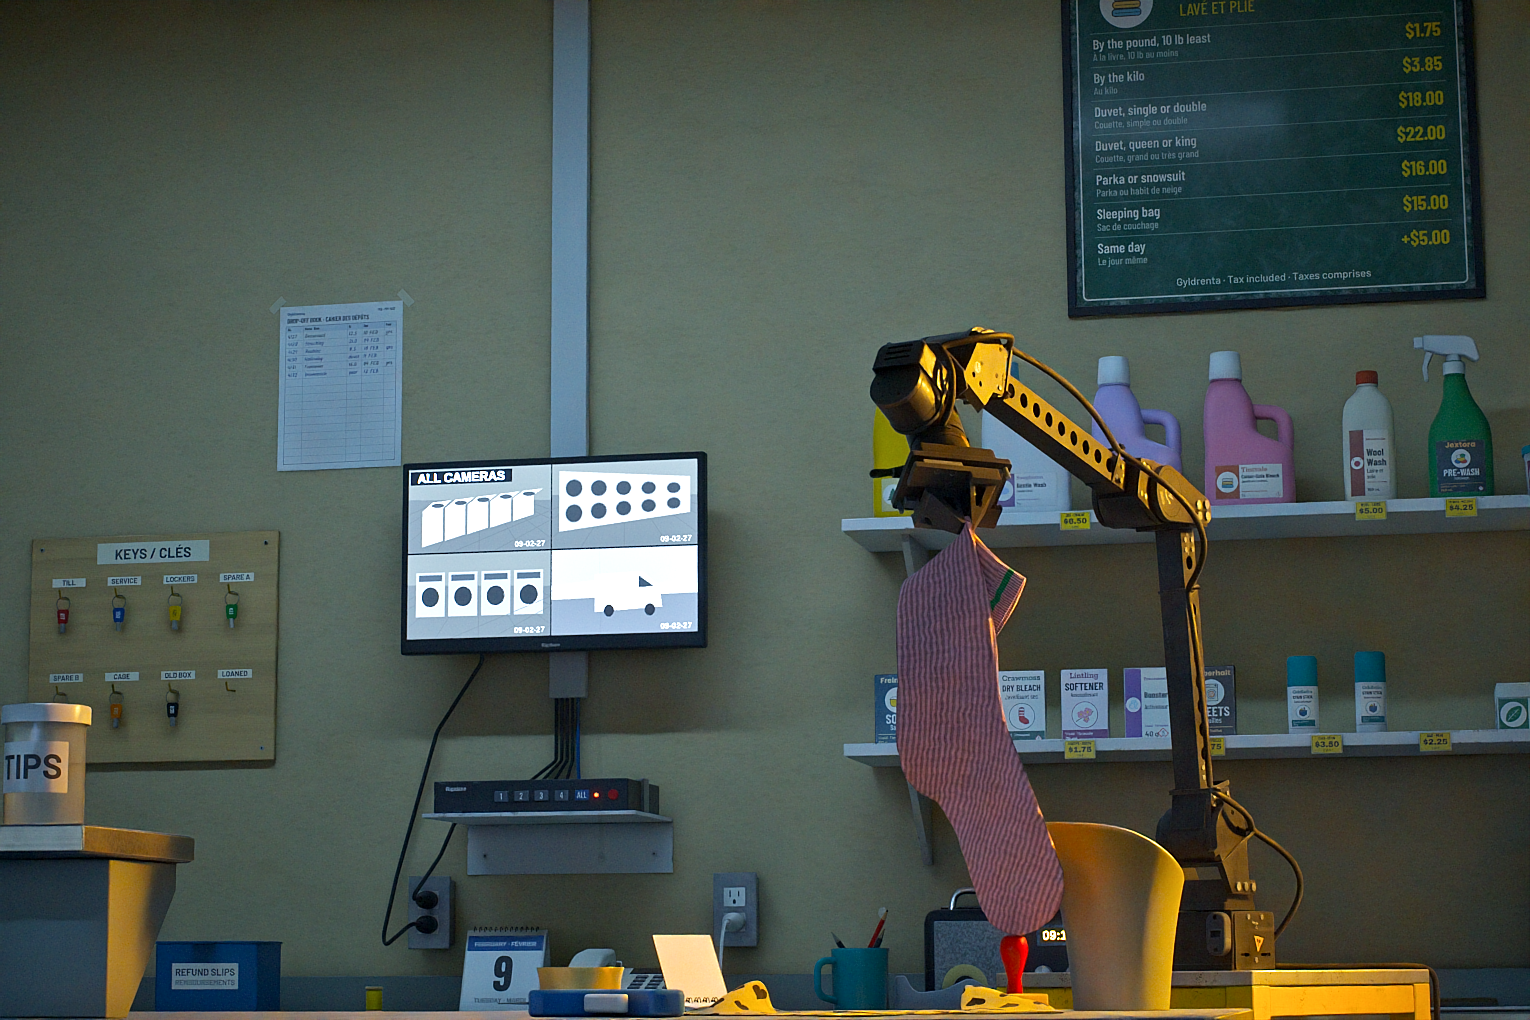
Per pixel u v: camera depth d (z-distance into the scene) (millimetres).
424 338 5118
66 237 5281
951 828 4815
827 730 4879
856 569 4909
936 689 2947
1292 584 4764
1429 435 4603
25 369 5259
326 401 5136
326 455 5121
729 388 4997
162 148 5269
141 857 2733
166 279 5230
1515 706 4470
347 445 5116
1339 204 4833
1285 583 4767
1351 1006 3385
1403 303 4795
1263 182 4863
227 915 5036
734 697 4918
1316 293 4819
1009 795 2919
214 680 5088
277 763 5058
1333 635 4740
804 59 5056
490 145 5146
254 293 5193
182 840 2819
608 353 5048
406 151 5175
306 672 5072
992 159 4965
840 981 4380
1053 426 3263
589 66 5120
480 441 5071
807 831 4861
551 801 4716
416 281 5136
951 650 2955
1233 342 4840
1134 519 3408
